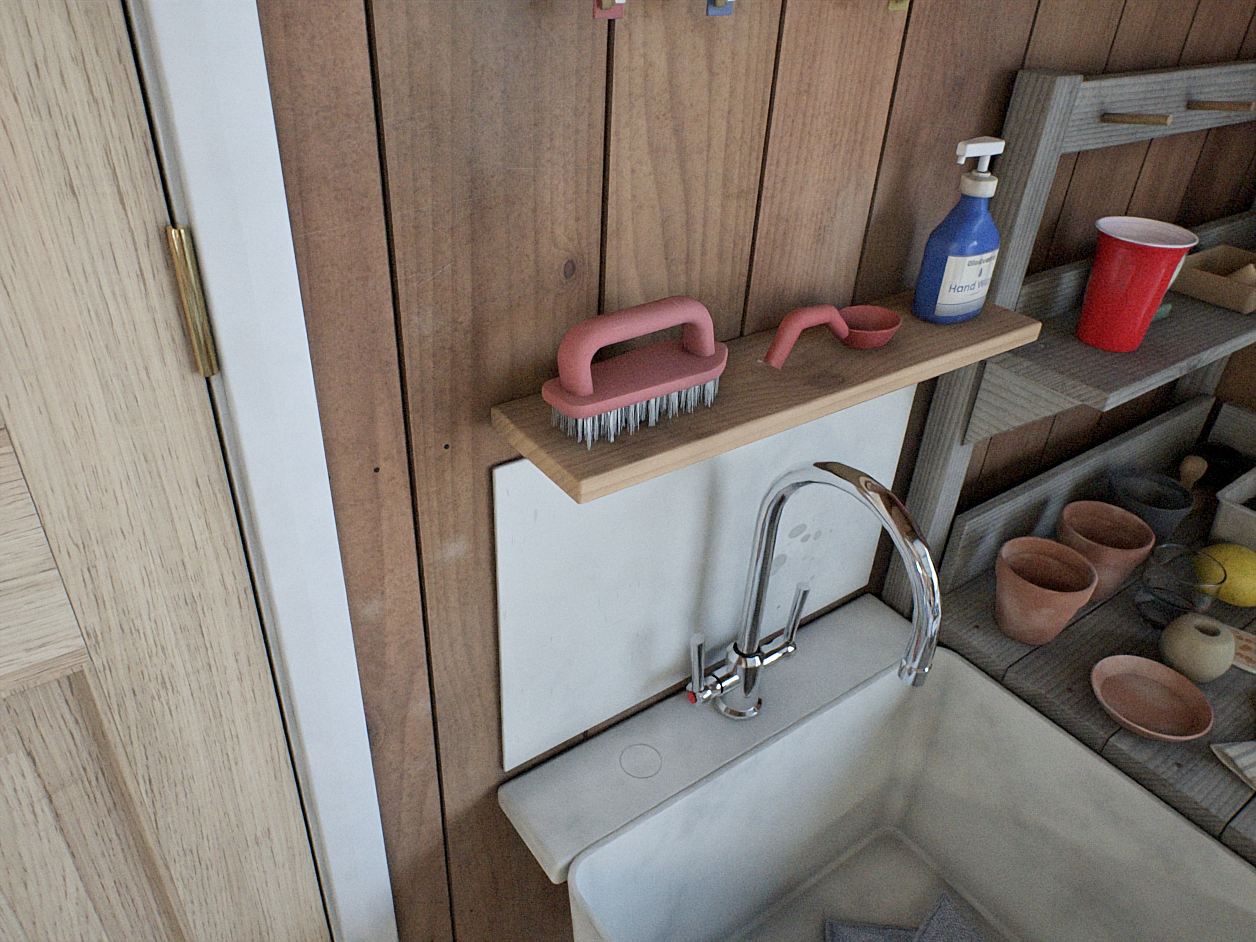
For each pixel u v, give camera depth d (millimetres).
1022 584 1032
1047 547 1103
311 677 683
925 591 721
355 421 618
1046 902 1061
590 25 587
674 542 885
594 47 595
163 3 436
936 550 1130
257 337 536
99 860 672
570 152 621
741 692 972
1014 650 1073
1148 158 1105
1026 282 966
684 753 945
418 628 743
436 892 931
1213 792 910
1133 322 922
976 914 1137
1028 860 1068
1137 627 1119
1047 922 1067
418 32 525
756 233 764
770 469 924
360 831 795
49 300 477
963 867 1155
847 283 868
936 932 1043
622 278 699
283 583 630
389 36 516
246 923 786
